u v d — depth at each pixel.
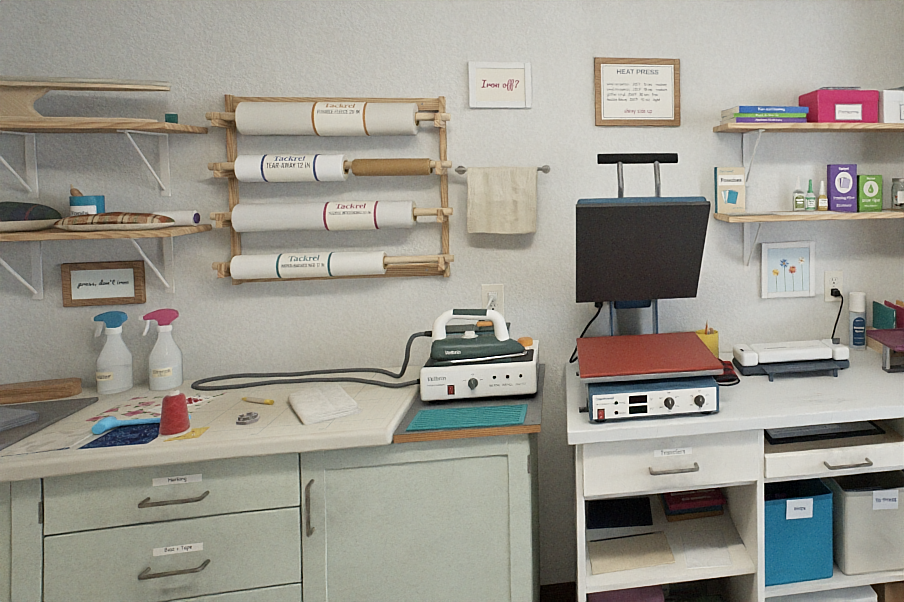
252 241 2.035
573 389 1.925
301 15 2.035
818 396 1.837
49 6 1.927
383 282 2.104
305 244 2.061
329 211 1.957
